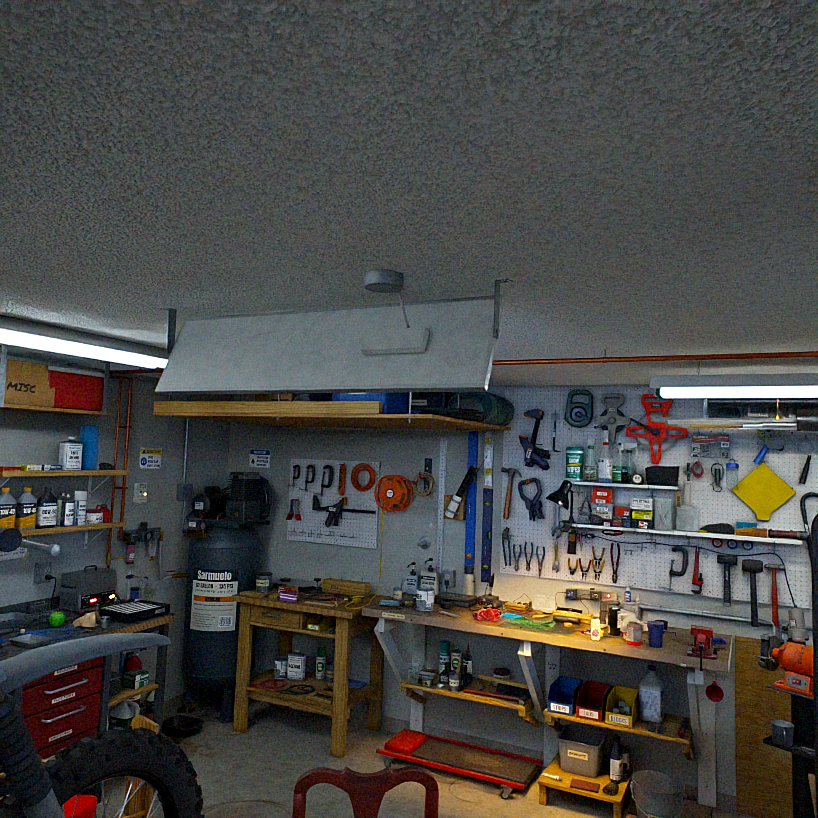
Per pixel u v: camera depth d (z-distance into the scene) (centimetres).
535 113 99.8
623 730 386.7
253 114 103.1
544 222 145.6
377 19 80.4
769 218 139.0
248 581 510.1
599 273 182.9
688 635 398.3
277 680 494.7
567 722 439.5
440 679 448.4
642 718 398.8
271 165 120.9
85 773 152.4
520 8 77.1
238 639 486.1
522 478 460.2
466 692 430.9
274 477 548.1
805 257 164.0
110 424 465.5
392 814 378.9
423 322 206.9
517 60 87.4
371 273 186.9
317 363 216.9
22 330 281.7
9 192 140.5
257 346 231.9
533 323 252.7
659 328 253.7
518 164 116.7
